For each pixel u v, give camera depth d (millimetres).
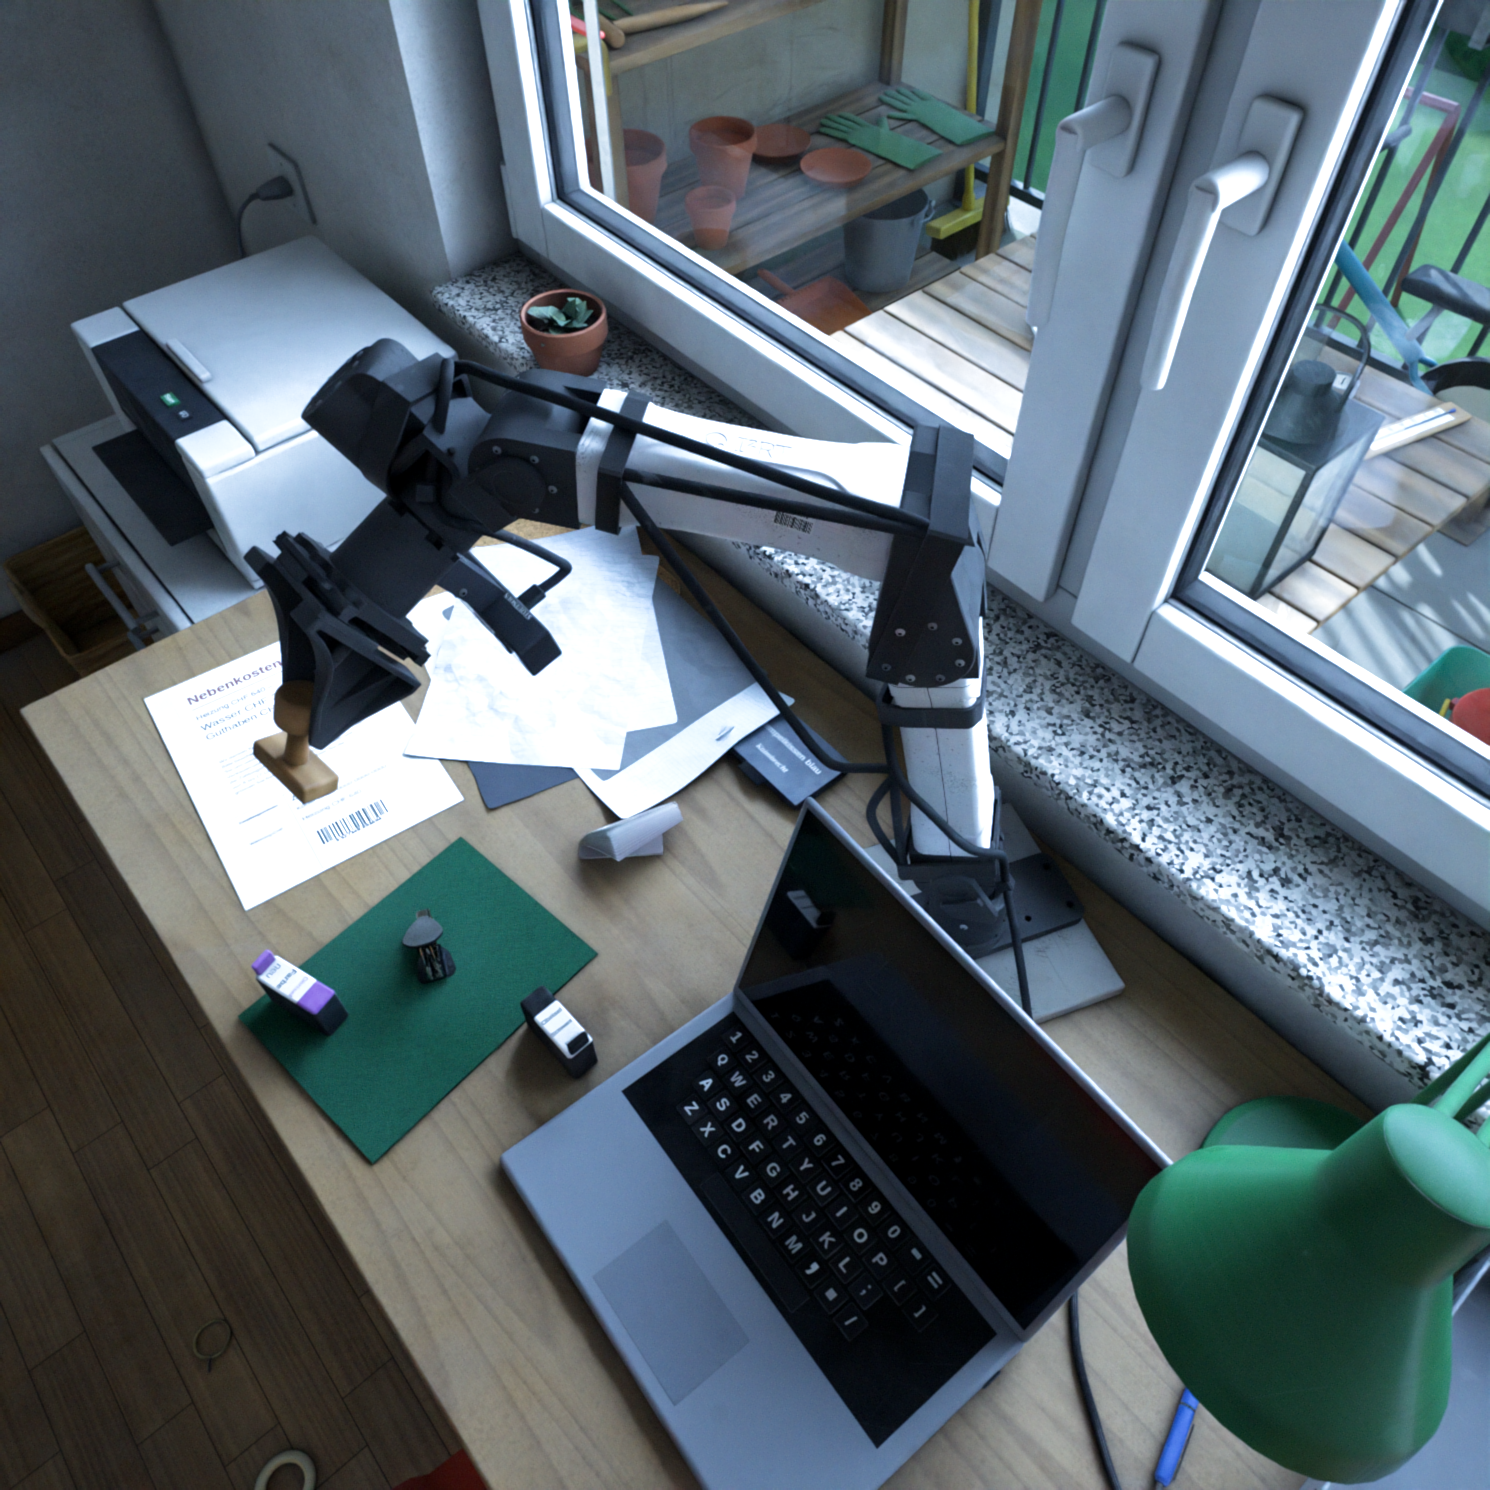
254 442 1315
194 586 1441
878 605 653
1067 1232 722
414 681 733
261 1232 1556
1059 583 1031
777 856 1046
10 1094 1678
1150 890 996
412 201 1424
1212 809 941
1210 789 953
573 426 654
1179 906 976
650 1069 905
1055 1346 798
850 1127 870
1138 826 931
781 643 1211
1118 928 999
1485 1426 765
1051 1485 748
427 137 1325
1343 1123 874
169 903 1020
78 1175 1605
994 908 893
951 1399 764
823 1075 878
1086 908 1011
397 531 685
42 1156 1622
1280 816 936
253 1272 1525
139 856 1051
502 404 655
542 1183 852
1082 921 986
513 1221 851
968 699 726
